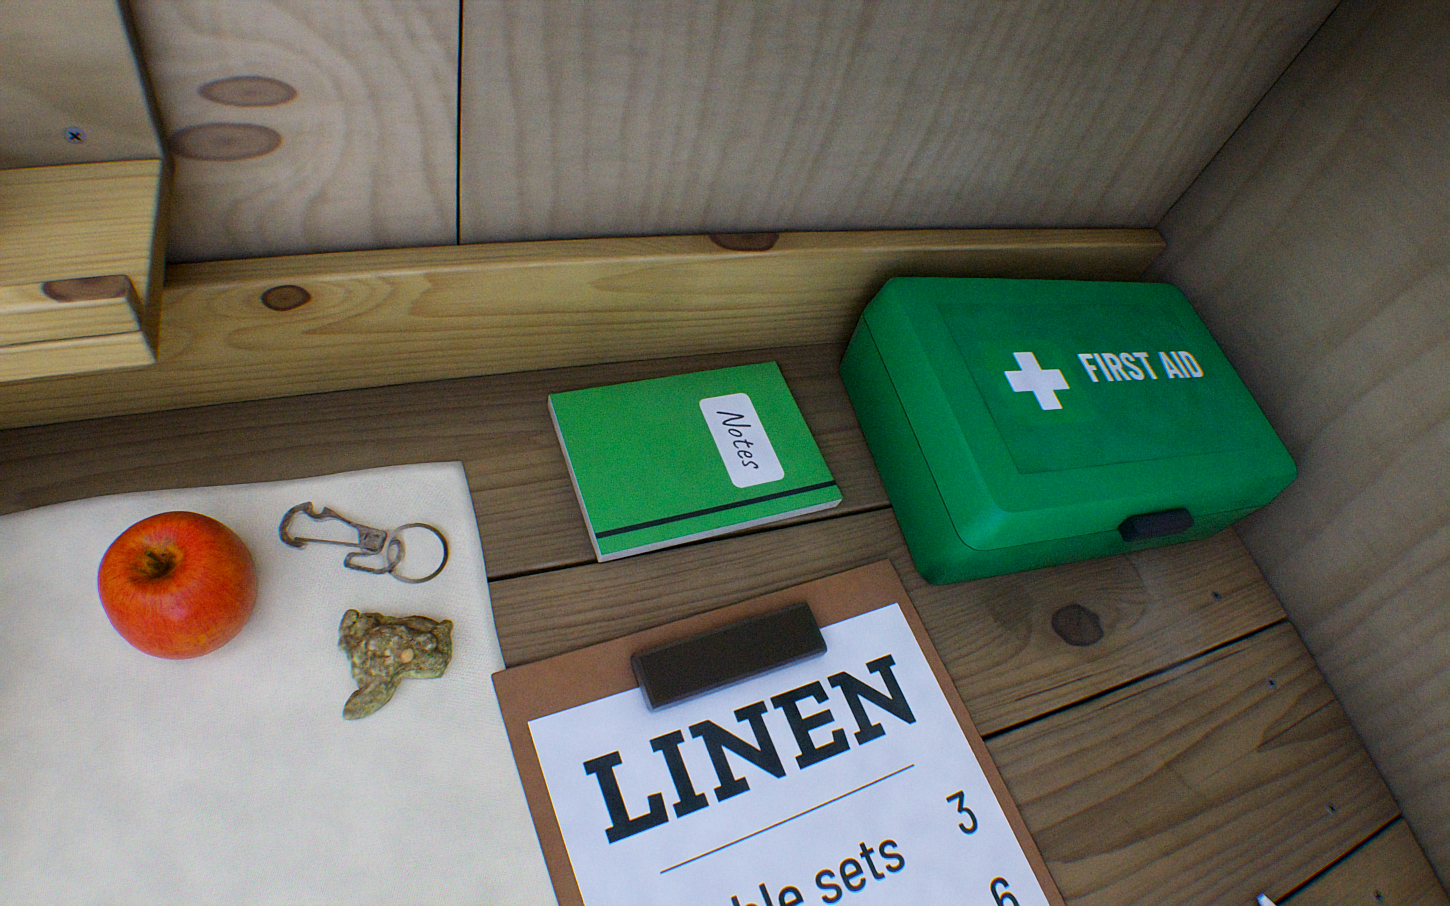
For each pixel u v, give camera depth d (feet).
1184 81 1.529
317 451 1.352
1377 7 1.385
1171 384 1.627
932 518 1.462
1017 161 1.592
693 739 1.240
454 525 1.344
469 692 1.201
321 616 1.202
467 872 1.064
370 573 1.244
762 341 1.726
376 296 1.265
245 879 0.981
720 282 1.517
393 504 1.335
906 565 1.543
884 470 1.617
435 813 1.095
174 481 1.252
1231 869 1.356
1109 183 1.749
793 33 1.182
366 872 1.029
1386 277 1.466
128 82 0.866
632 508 1.415
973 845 1.257
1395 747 1.539
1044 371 1.536
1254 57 1.525
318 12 0.927
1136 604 1.639
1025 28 1.302
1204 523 1.653
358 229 1.228
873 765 1.291
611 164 1.288
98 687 1.052
